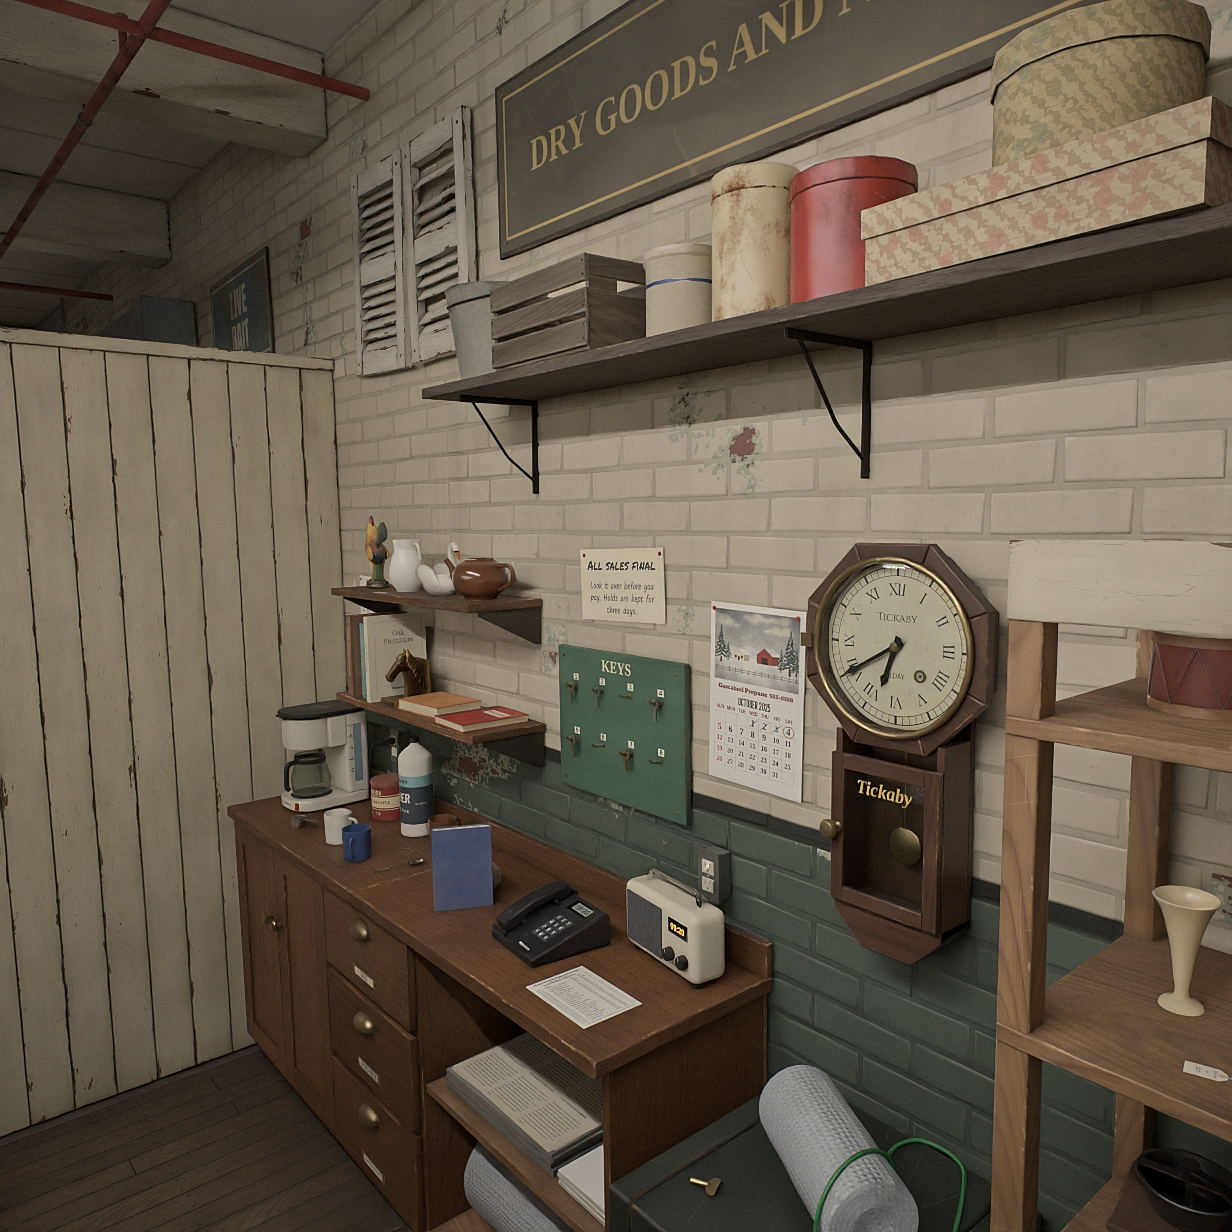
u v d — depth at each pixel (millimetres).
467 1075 2210
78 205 4359
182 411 3011
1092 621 990
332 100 3152
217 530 3107
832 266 1443
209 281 4240
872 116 1597
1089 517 1377
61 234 4324
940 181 1513
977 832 1558
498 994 1874
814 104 1668
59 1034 2918
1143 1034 1085
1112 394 1339
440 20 2605
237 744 3201
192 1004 3173
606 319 1836
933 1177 1575
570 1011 1802
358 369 3075
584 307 1804
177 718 3071
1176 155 1009
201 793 3137
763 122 1758
